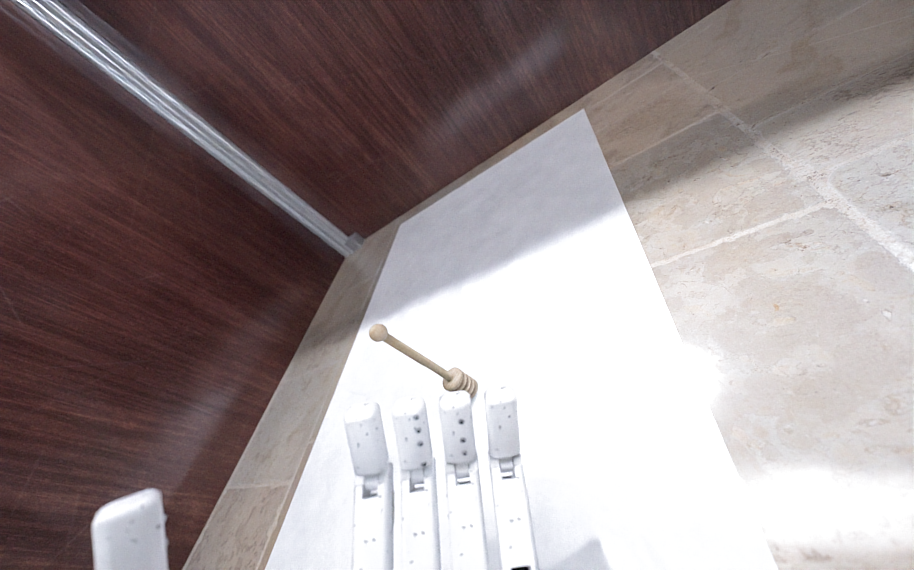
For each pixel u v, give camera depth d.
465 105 0.514
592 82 0.477
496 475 0.138
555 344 0.251
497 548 0.190
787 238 0.195
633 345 0.213
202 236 0.523
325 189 0.653
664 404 0.182
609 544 0.160
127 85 0.503
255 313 0.548
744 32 0.344
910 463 0.122
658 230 0.257
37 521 0.316
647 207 0.279
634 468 0.173
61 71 0.451
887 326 0.147
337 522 0.277
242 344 0.516
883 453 0.127
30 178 0.391
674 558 0.144
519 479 0.137
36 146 0.405
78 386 0.366
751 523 0.136
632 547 0.154
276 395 0.518
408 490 0.135
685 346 0.194
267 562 0.300
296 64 0.489
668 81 0.376
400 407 0.132
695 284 0.213
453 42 0.454
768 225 0.207
